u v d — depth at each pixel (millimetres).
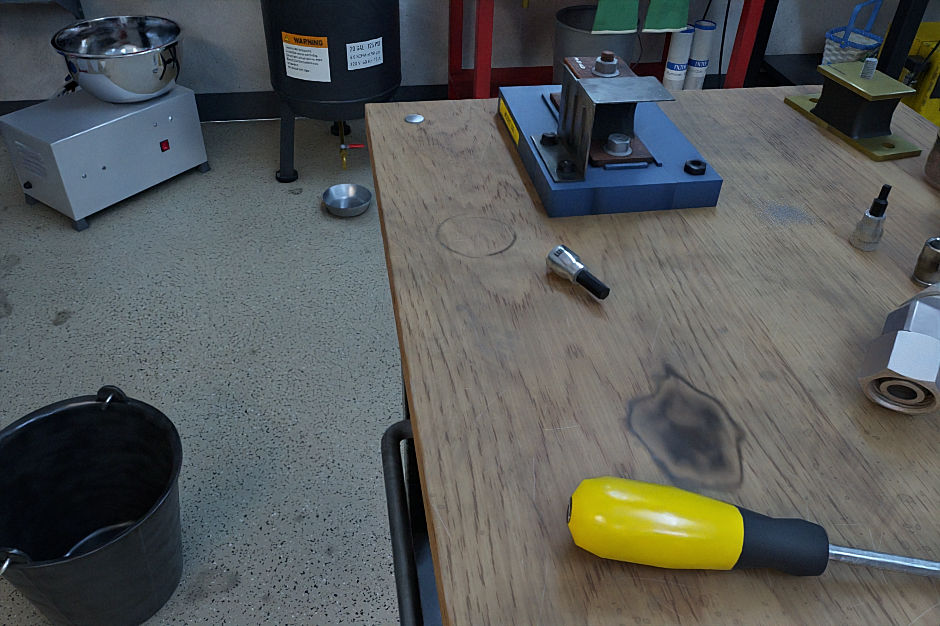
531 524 333
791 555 304
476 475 354
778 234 527
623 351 426
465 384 401
